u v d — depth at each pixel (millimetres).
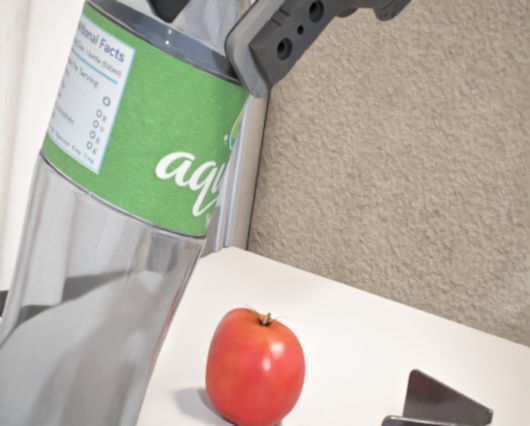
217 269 1194
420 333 1154
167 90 477
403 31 1738
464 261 1741
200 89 480
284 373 854
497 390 1060
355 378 1011
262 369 850
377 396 985
